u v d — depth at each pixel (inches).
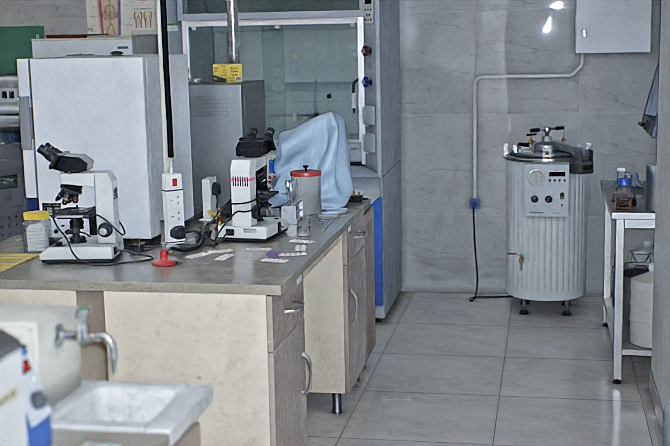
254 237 159.45
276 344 135.60
